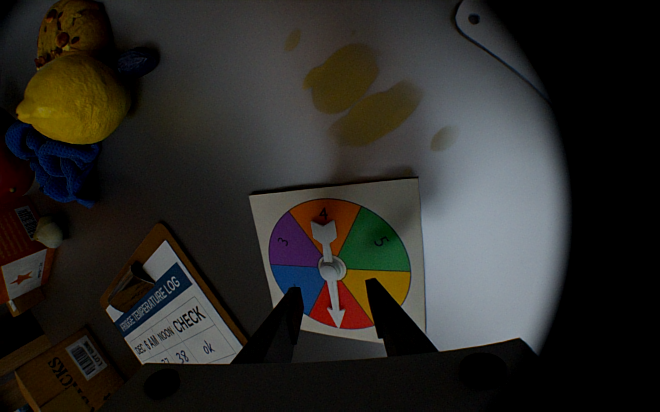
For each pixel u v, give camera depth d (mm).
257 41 156
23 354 746
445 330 148
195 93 190
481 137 115
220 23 165
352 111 141
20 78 335
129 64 187
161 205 246
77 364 413
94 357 435
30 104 160
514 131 107
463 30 102
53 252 429
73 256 392
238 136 183
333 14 131
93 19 203
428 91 121
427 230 139
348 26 130
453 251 135
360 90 136
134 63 185
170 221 246
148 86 212
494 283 128
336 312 172
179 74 193
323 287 177
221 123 187
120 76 208
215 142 194
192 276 248
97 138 199
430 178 132
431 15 110
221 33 166
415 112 127
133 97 224
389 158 139
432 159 129
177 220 241
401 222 141
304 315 192
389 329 77
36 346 782
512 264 121
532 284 117
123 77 224
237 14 157
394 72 126
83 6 195
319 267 174
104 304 375
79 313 458
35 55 296
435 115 122
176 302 269
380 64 128
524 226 114
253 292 218
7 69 355
